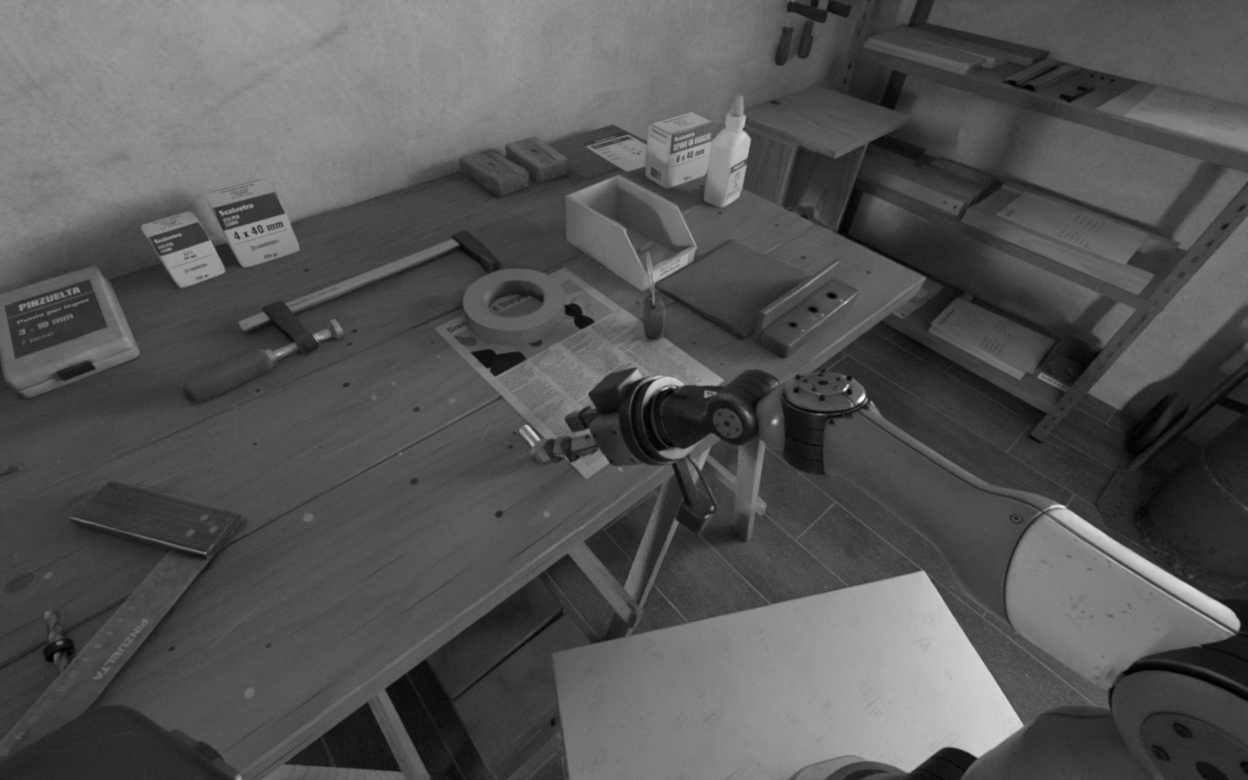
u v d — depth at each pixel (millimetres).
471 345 690
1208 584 1326
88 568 480
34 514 515
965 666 615
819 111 1495
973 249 1859
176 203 800
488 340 693
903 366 1851
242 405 613
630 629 1133
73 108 679
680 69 1278
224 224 744
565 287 779
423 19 872
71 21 639
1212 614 196
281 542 502
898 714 581
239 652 436
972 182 1685
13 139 661
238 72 761
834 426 315
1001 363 1650
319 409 612
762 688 595
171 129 749
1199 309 1495
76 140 696
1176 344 1565
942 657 621
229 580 476
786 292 768
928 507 270
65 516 514
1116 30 1384
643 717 573
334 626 452
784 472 1540
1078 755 238
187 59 721
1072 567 220
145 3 670
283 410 610
